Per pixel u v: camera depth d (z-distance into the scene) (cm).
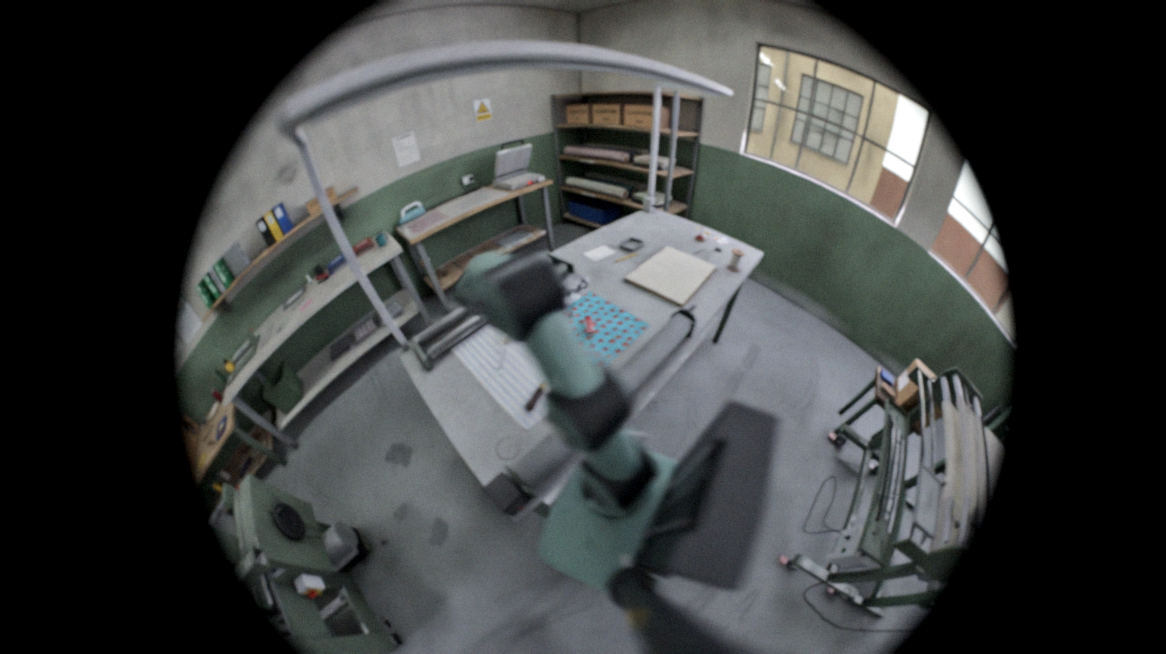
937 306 117.3
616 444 34.7
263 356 101.2
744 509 26.6
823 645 64.3
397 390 190.7
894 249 134.1
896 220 122.7
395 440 163.5
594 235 156.1
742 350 209.2
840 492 128.2
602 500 38.6
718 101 167.4
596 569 41.4
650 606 18.3
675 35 133.4
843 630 65.8
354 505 129.0
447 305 238.8
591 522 47.3
